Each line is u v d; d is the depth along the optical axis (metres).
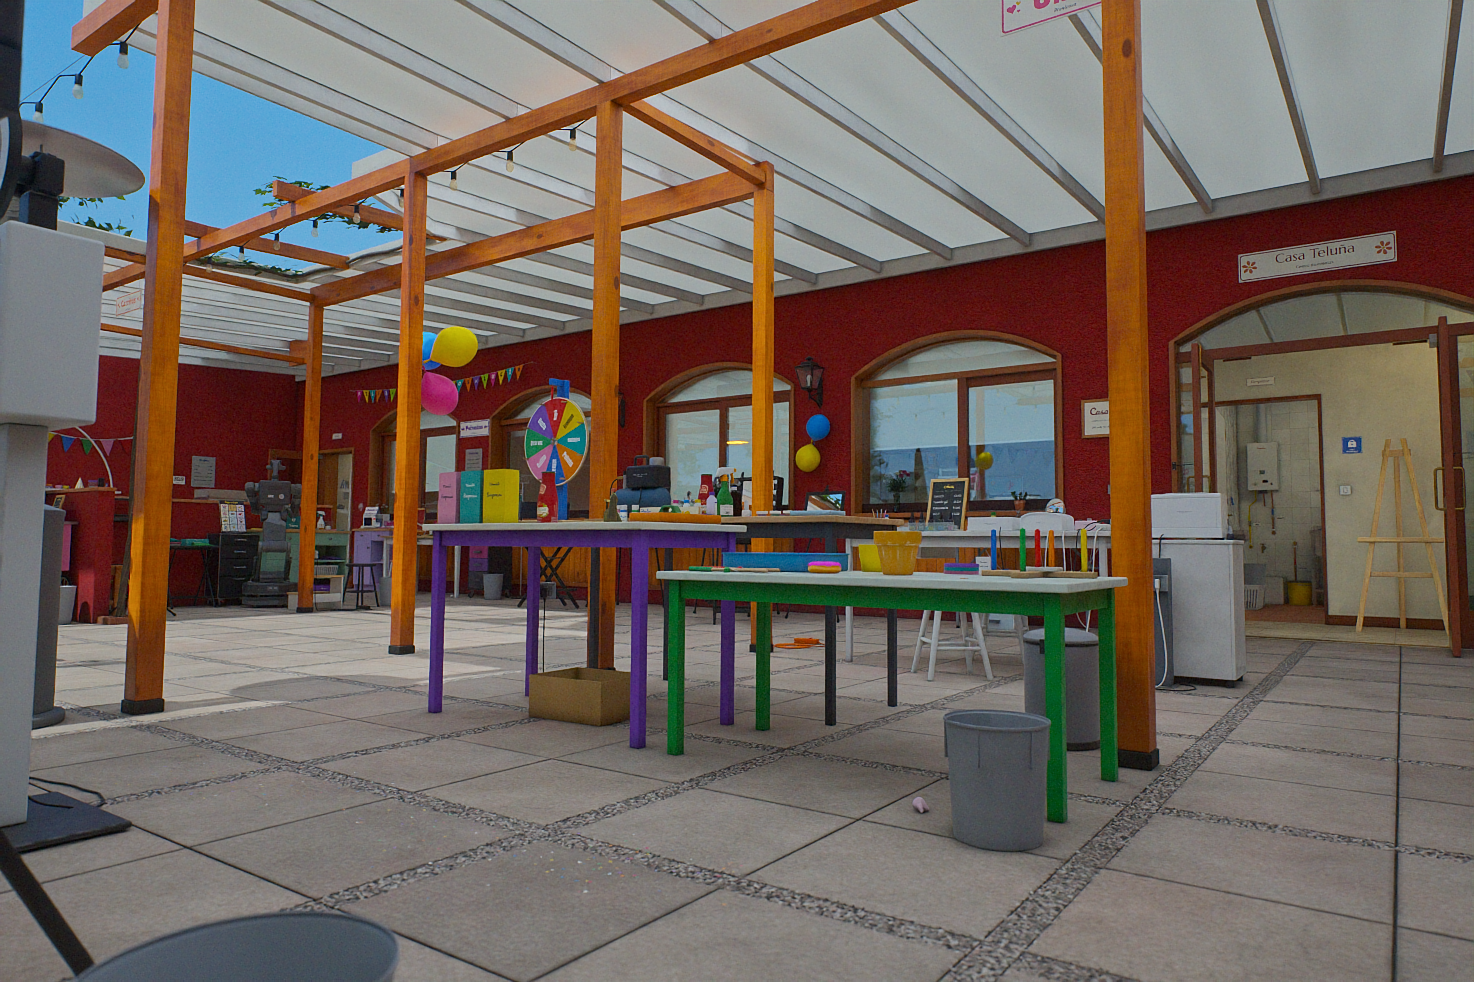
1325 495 8.404
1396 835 2.214
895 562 2.734
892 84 5.195
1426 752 3.087
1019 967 1.484
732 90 5.222
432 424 13.560
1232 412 11.951
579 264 8.719
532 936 1.583
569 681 3.504
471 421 12.513
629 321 10.885
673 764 2.834
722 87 5.182
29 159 2.188
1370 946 1.570
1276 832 2.203
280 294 8.783
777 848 2.056
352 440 14.114
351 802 2.391
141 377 3.701
